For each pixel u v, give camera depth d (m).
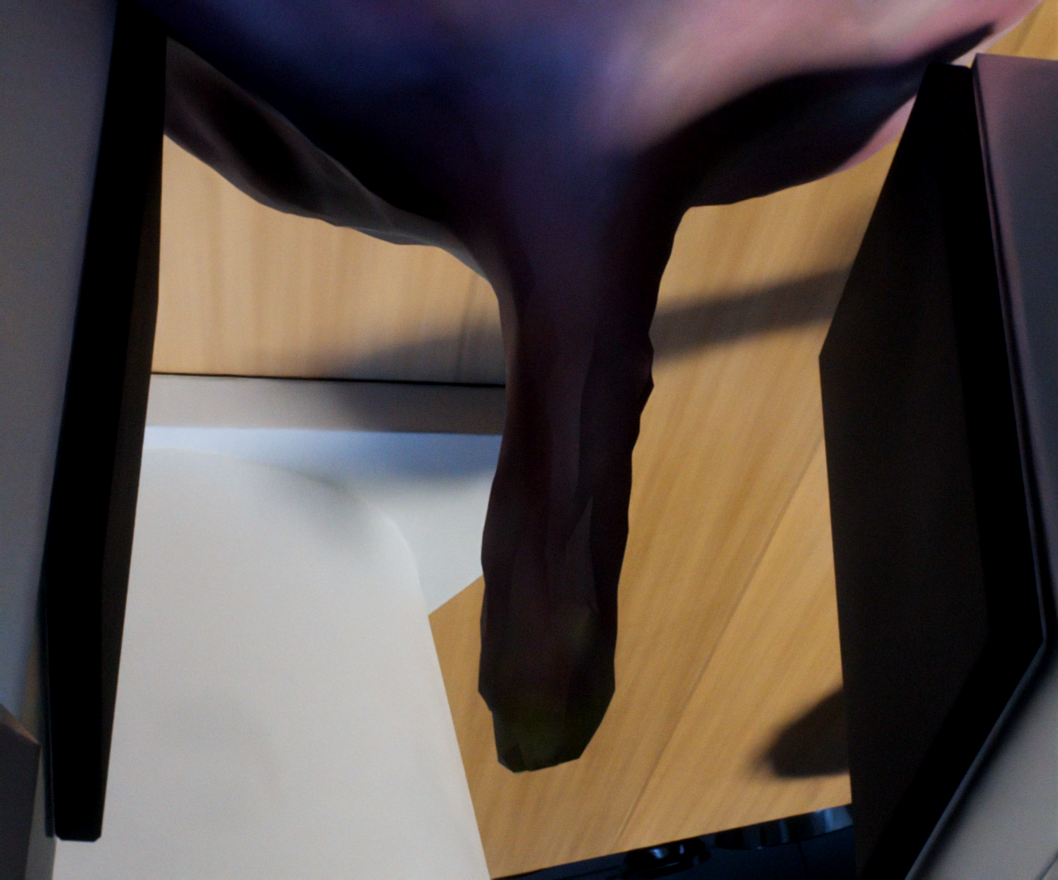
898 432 0.117
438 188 0.114
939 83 0.116
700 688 0.363
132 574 0.220
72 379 0.101
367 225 0.120
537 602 0.106
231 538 0.229
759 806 0.441
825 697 0.384
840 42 0.113
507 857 0.432
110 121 0.108
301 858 0.219
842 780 0.438
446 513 0.260
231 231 0.206
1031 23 0.205
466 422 0.243
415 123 0.113
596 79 0.109
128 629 0.217
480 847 0.258
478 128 0.111
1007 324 0.108
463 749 0.364
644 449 0.272
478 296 0.228
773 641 0.350
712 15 0.108
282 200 0.124
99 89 0.108
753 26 0.110
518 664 0.105
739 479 0.287
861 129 0.122
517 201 0.111
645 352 0.111
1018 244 0.110
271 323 0.223
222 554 0.228
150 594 0.220
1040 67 0.116
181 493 0.227
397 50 0.111
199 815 0.214
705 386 0.260
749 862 3.435
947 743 0.106
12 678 0.091
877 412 0.121
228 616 0.225
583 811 0.415
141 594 0.220
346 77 0.112
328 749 0.227
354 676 0.236
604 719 0.367
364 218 0.119
